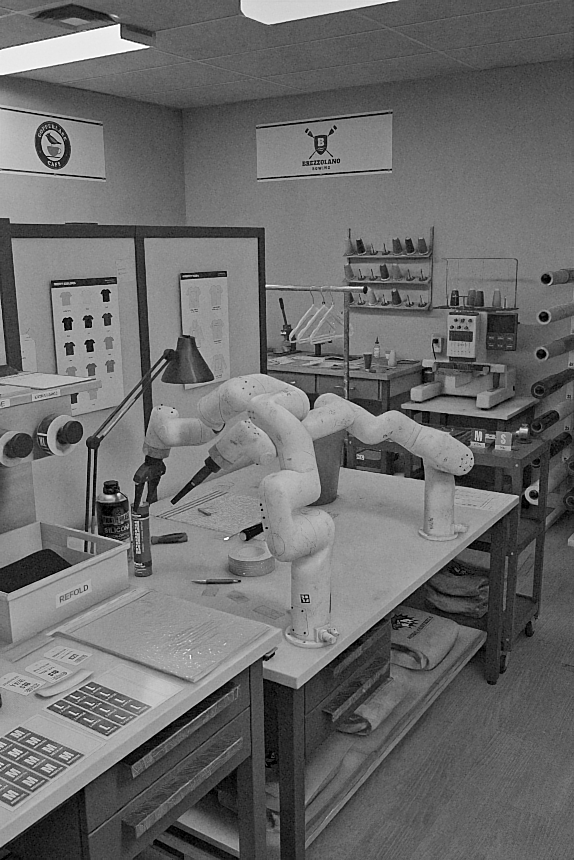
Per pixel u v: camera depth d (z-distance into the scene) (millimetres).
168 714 1401
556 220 4869
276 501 1786
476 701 3034
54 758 1267
